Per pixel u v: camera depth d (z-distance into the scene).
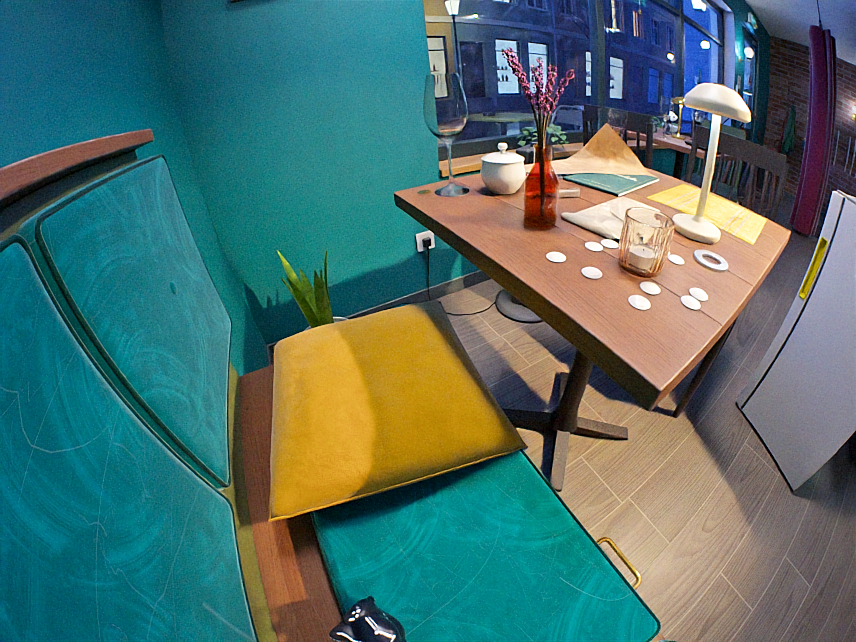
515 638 0.254
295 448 0.403
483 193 0.603
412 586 0.328
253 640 0.185
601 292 0.320
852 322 0.356
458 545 0.370
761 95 2.367
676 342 0.247
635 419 0.940
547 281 0.346
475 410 0.439
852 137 1.336
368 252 1.351
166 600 0.128
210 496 0.284
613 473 0.809
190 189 0.812
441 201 0.585
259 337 1.262
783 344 0.643
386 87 1.033
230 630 0.168
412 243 1.420
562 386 1.067
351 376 0.481
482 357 1.277
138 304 0.279
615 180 0.621
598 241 0.412
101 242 0.222
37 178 0.133
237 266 1.130
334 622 0.319
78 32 0.194
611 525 0.685
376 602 0.311
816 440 0.452
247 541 0.400
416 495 0.438
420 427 0.420
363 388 0.462
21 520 0.051
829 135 1.133
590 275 0.342
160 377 0.284
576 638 0.236
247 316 1.169
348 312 1.456
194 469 0.302
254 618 0.279
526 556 0.343
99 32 0.256
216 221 1.013
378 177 1.205
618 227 0.434
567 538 0.352
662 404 0.959
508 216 0.501
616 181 0.615
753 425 0.754
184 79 0.721
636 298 0.297
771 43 1.947
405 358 0.510
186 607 0.142
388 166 1.198
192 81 0.738
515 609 0.287
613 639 0.219
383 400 0.446
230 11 0.666
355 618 0.259
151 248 0.340
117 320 0.230
